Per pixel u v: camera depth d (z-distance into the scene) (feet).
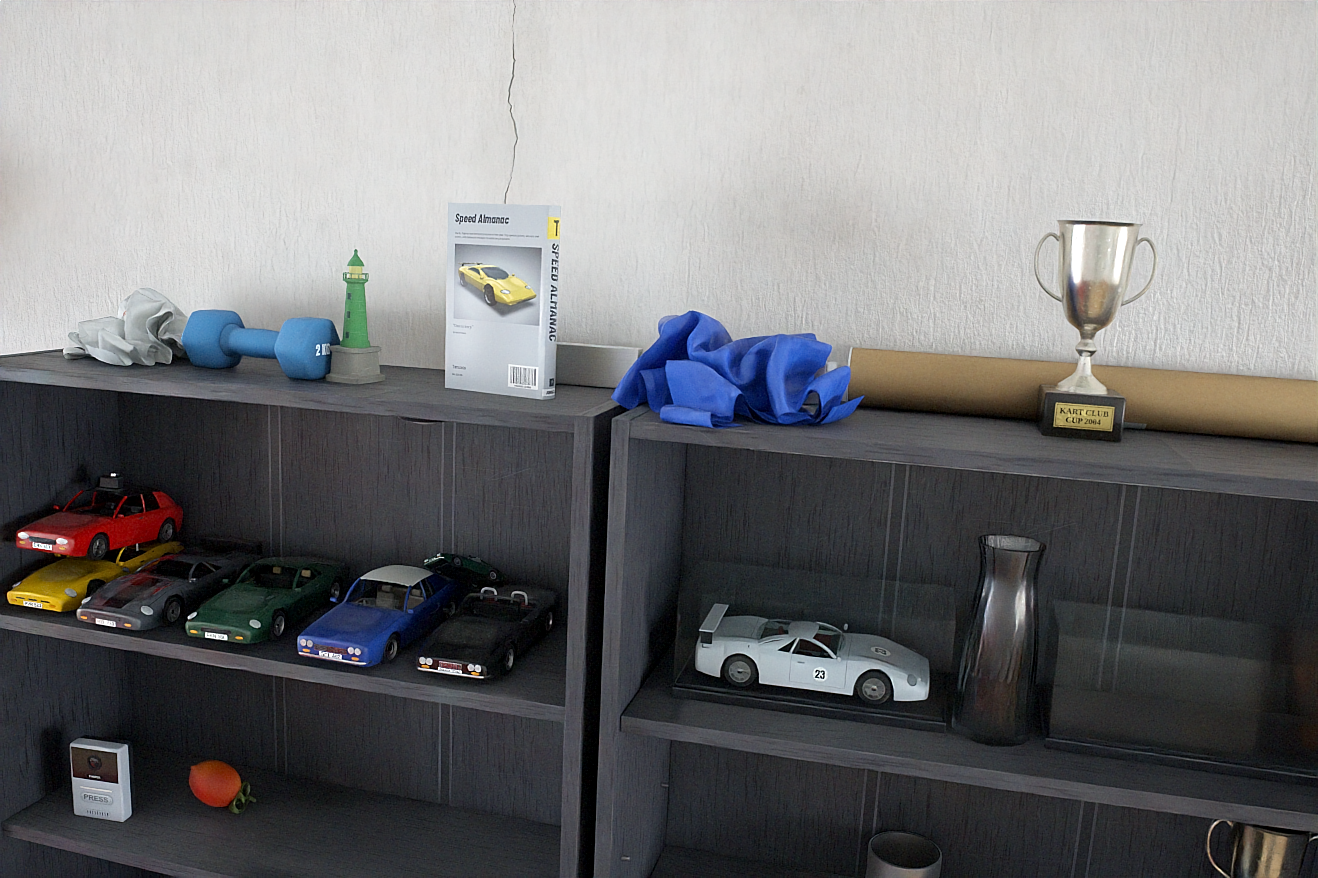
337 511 4.816
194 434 4.939
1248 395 3.691
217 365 4.262
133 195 4.891
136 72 4.791
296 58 4.591
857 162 4.100
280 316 4.799
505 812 4.845
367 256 4.651
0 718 4.484
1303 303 3.796
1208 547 3.950
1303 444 3.720
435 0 4.403
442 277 4.582
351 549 4.828
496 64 4.382
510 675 4.024
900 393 3.977
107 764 4.546
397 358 4.690
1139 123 3.838
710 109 4.203
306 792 4.944
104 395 4.932
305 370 4.059
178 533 5.045
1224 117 3.767
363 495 4.771
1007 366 3.903
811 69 4.087
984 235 4.029
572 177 4.378
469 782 4.866
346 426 4.739
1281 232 3.779
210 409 4.897
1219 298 3.863
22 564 4.541
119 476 5.073
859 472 4.223
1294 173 3.739
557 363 4.302
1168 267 3.889
